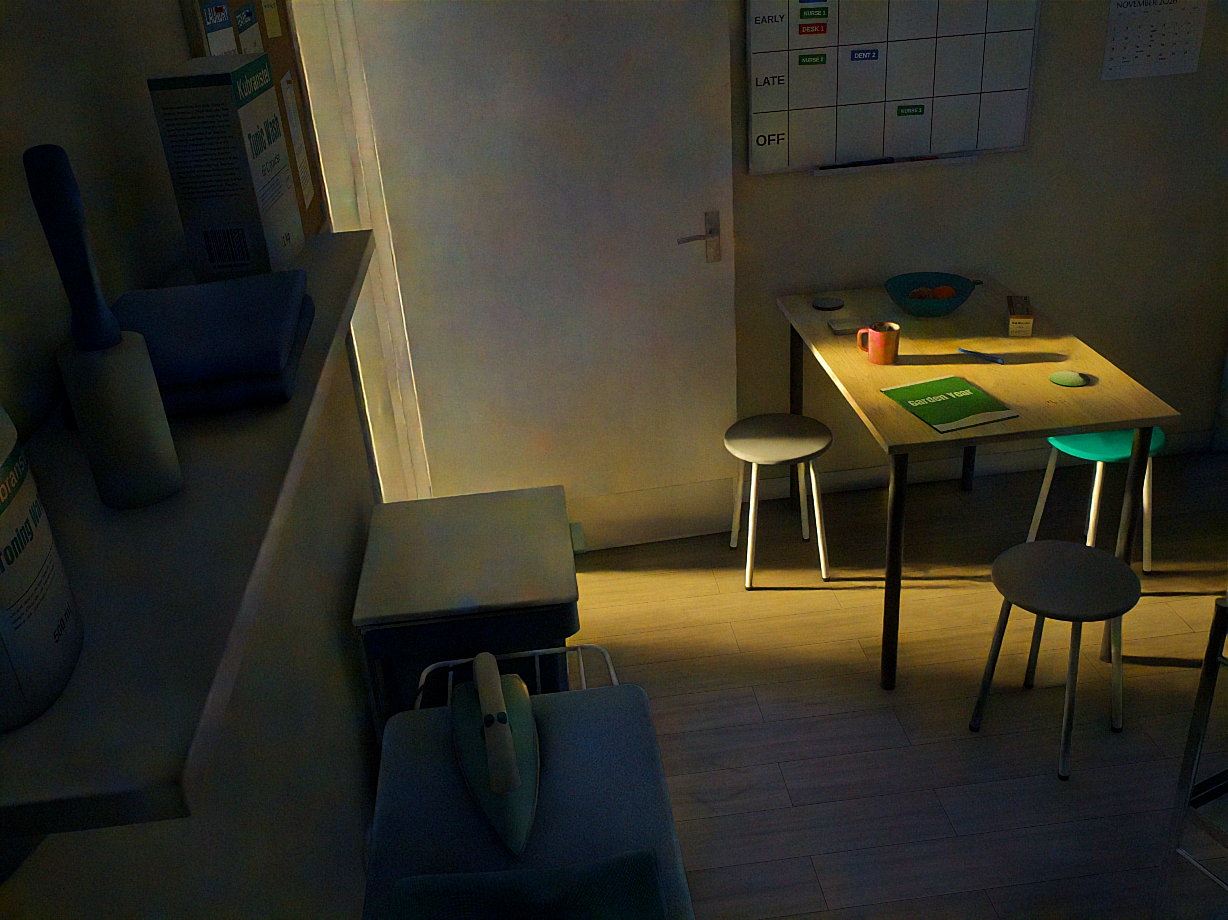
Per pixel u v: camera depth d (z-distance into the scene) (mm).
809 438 3282
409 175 3046
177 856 1002
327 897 1552
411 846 1379
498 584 1881
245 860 1199
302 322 924
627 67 3010
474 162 3057
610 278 3261
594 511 3591
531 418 3416
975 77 3317
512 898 1249
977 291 3462
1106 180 3513
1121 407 2662
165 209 1167
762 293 3563
